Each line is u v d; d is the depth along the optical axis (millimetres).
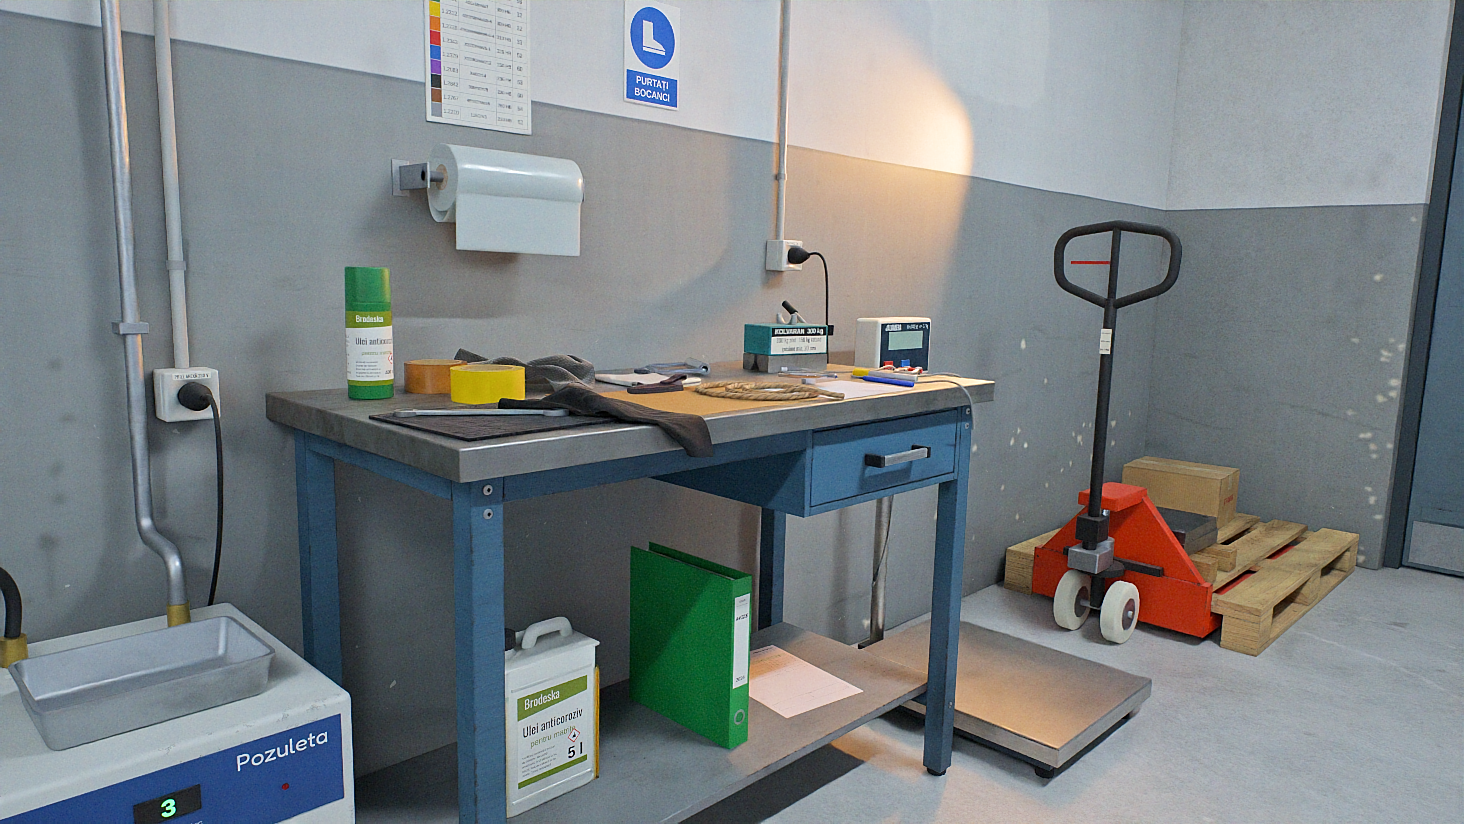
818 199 2380
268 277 1469
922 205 2709
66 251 1280
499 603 1164
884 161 2557
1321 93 3563
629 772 1623
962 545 1960
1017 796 1948
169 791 968
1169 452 4068
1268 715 2344
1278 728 2277
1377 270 3487
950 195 2806
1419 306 3481
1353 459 3592
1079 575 2854
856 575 2693
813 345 2040
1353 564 3527
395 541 1673
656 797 1548
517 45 1725
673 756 1680
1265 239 3738
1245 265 3796
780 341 1986
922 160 2683
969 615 2989
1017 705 2148
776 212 2276
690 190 2071
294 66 1459
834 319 2484
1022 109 3046
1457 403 3453
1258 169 3734
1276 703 2413
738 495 1677
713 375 1899
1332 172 3560
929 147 2700
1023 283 3187
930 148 2704
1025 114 3063
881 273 2607
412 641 1720
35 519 1291
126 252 1296
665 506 2129
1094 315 3613
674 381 1630
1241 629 2731
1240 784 2016
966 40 2770
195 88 1367
